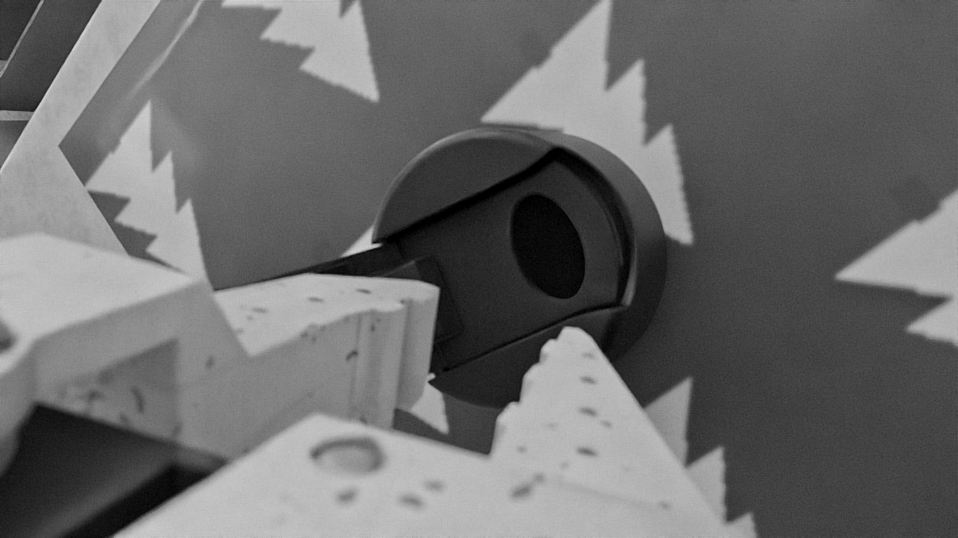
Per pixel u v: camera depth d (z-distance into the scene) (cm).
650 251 14.9
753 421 15.8
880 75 14.1
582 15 16.3
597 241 14.2
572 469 6.4
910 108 14.0
